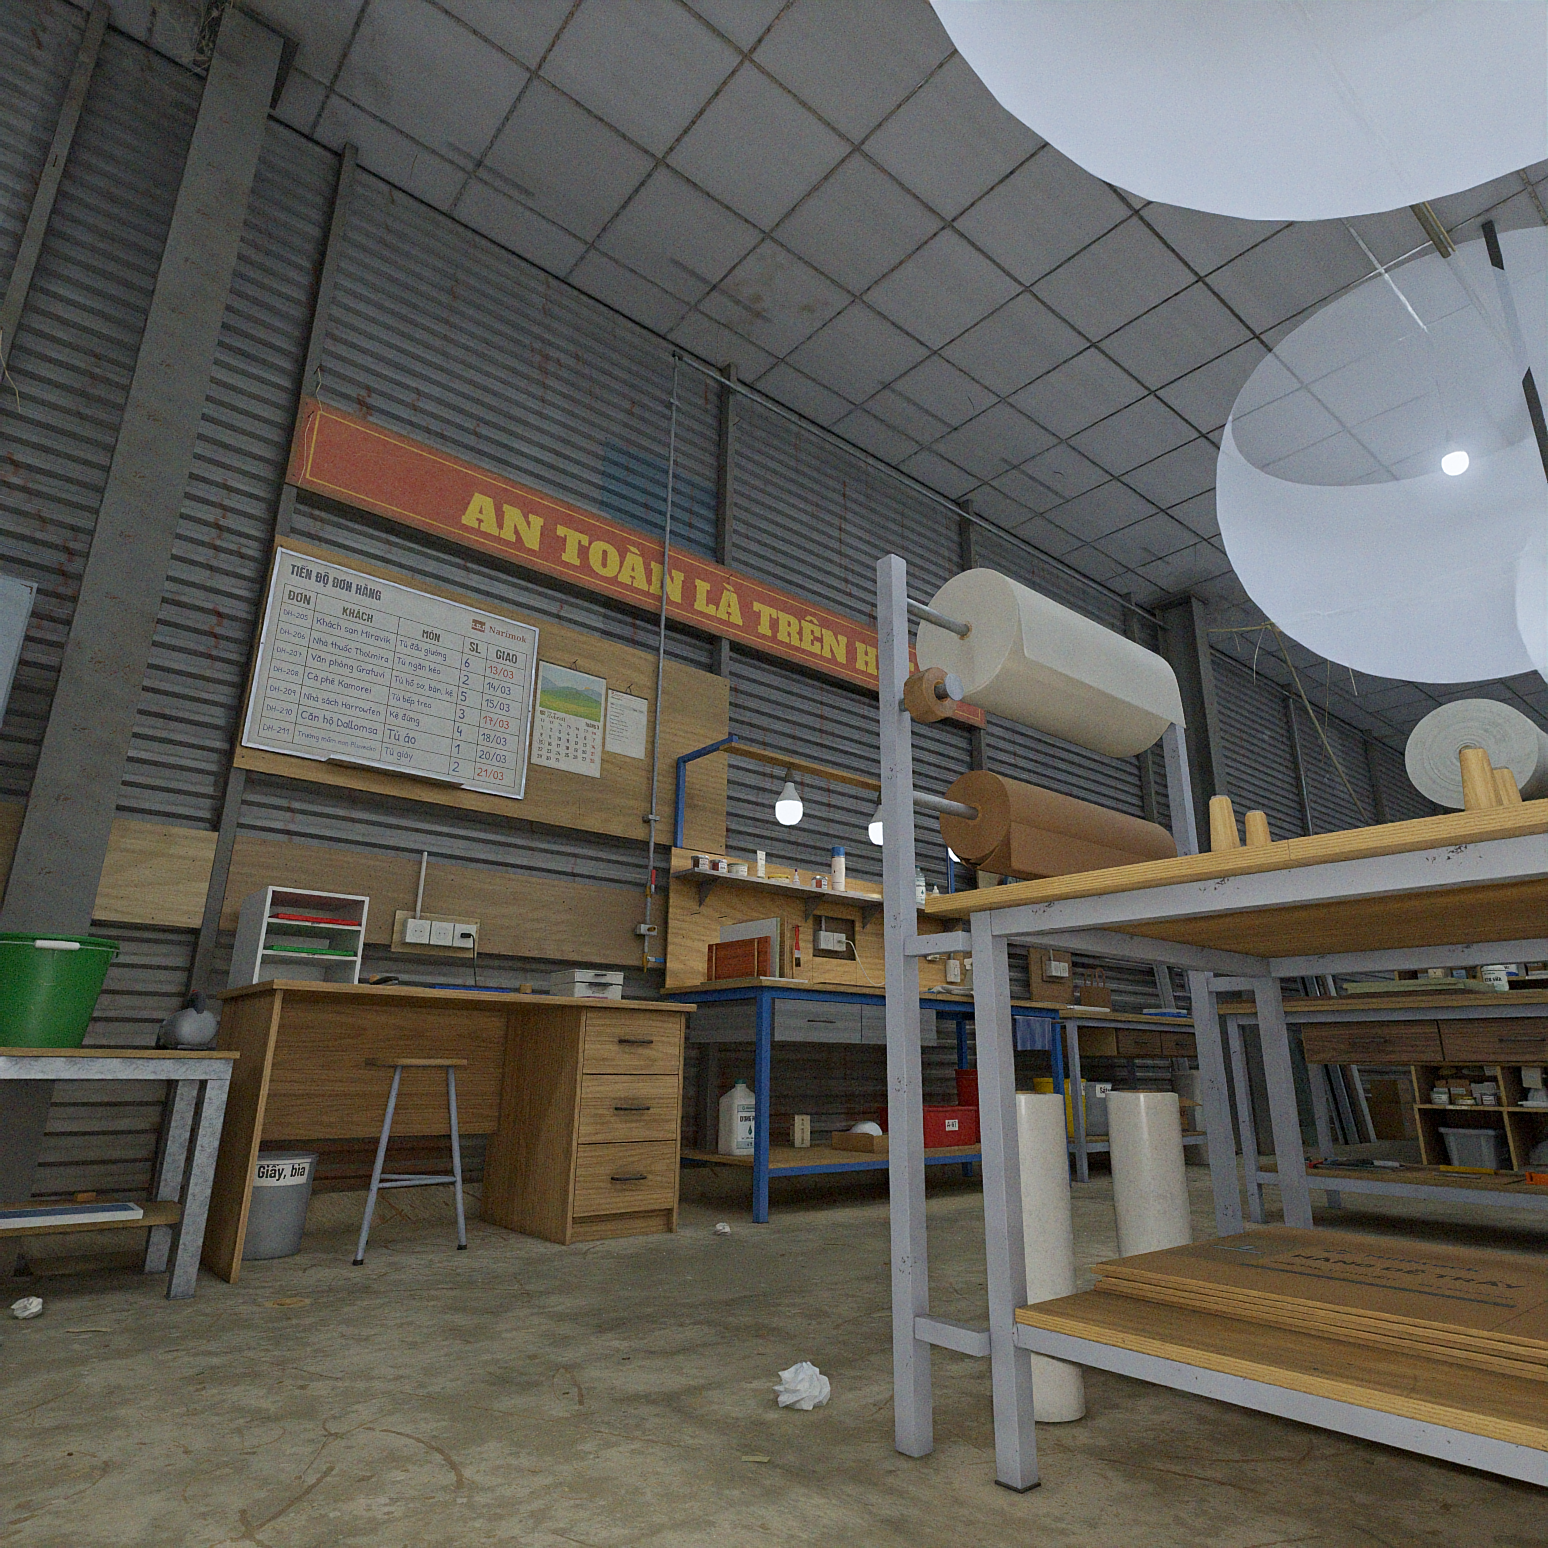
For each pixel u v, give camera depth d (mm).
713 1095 4282
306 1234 3146
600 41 3724
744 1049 4568
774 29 3673
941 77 3843
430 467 4043
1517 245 4587
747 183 4315
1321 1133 4163
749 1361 1847
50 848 2686
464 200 4416
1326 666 9344
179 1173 2631
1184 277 4794
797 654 5221
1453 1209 4073
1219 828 1377
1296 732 9415
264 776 3454
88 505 3280
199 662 3418
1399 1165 3741
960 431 5971
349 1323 2081
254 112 3553
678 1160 3331
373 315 4132
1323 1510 1245
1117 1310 1342
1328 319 4878
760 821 4936
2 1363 1779
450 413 4295
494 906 3818
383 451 3922
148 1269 2543
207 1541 1129
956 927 5493
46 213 3323
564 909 4012
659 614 4668
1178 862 1237
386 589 3790
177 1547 1114
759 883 4429
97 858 2750
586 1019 3224
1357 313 4732
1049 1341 1301
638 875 4395
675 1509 1225
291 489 3660
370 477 3862
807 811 5141
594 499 4690
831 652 5400
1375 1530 1192
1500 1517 1231
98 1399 1597
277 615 3502
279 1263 2692
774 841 4976
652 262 4744
